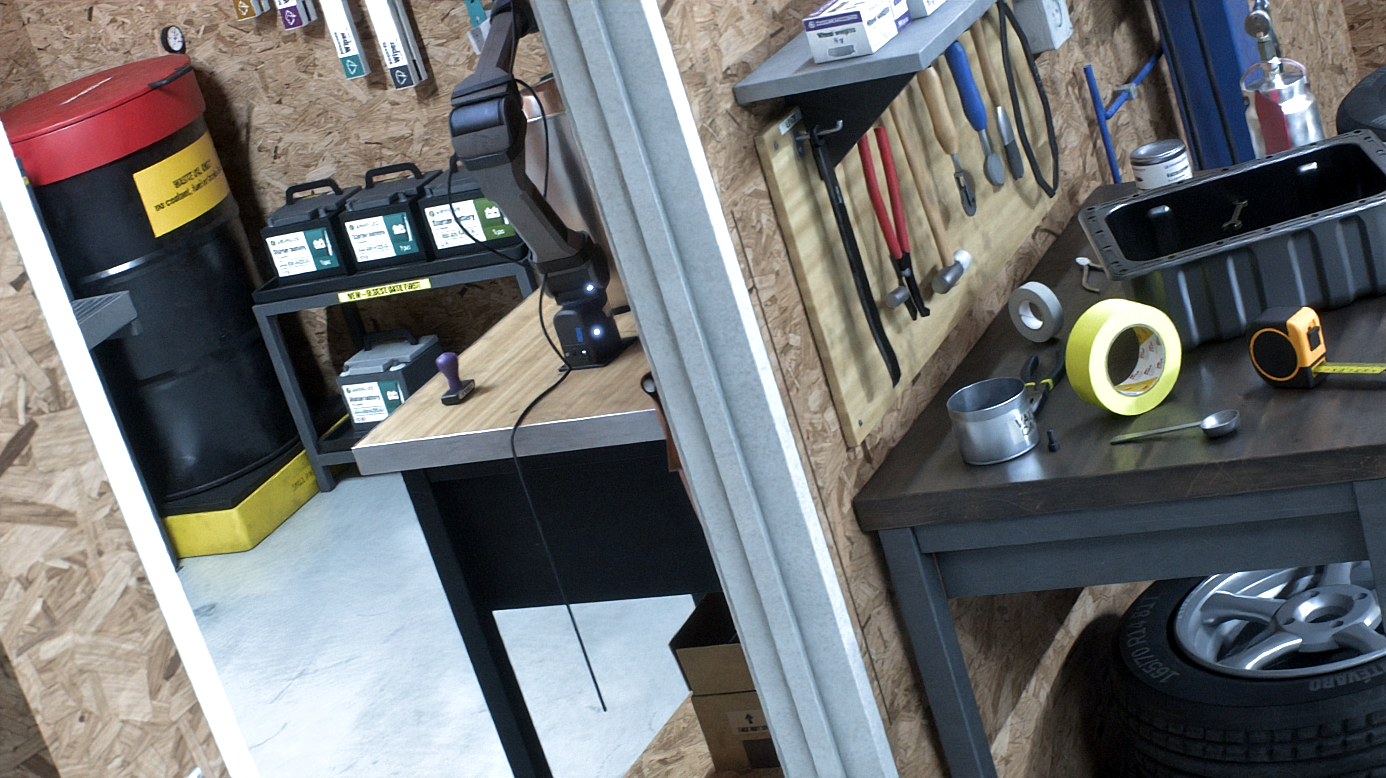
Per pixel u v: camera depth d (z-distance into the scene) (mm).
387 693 5027
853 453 2889
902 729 2921
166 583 1861
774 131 2773
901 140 3002
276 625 5550
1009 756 3183
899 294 2918
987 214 3274
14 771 1757
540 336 3740
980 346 3203
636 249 2710
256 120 6357
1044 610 3336
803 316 2819
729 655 3742
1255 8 3333
